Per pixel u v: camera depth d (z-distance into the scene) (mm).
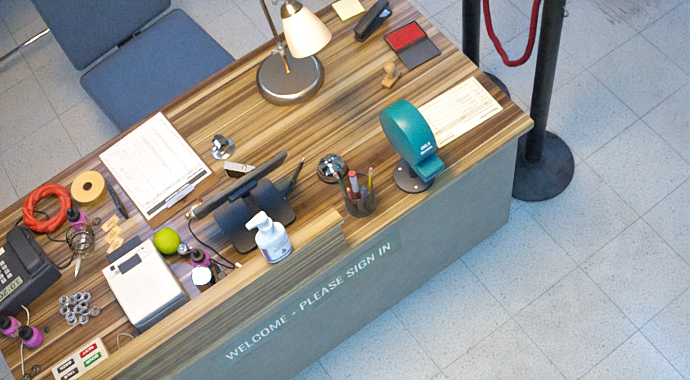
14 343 1974
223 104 2289
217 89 2317
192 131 2252
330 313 2363
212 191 2152
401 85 2276
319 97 2276
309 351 2482
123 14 2733
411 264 2484
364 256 2216
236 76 2335
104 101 2709
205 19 3459
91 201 2139
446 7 3390
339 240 1973
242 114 2267
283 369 2456
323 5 3445
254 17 3442
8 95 3347
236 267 2038
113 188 2155
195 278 1916
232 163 2130
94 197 2140
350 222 2078
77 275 2057
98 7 2649
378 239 2193
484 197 2461
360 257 2204
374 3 2432
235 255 2055
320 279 2146
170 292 1881
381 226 2066
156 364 1840
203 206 1848
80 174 2179
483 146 2160
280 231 1771
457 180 2239
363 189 1967
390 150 2174
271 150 2202
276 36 2166
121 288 1894
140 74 2747
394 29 2377
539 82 2497
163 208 2131
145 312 1860
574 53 3228
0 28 3549
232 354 2141
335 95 2275
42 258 2017
